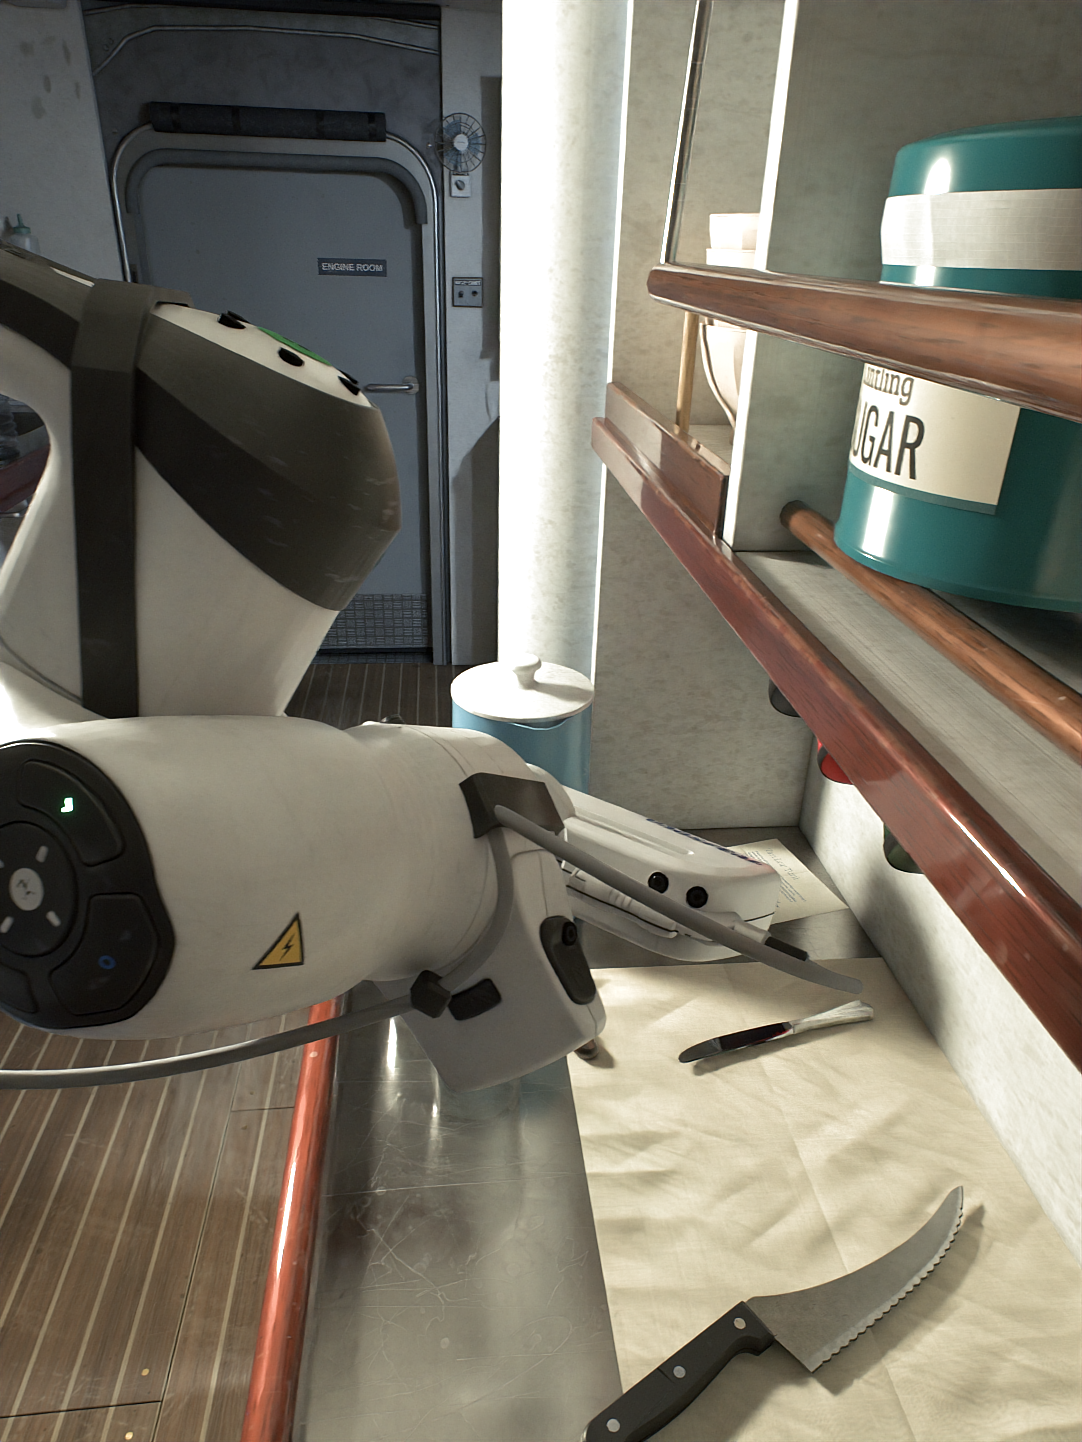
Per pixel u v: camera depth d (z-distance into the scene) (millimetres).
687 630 949
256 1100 1857
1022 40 421
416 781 307
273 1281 555
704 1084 733
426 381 3308
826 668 361
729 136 770
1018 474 342
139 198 3093
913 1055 765
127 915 222
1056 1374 555
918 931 802
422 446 3497
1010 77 426
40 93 2870
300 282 3234
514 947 331
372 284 3255
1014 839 259
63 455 276
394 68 2943
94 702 284
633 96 752
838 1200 648
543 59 800
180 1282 1539
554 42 790
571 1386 542
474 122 2995
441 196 3098
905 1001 819
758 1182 659
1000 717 335
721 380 735
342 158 2996
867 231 447
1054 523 342
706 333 731
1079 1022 220
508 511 988
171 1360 1437
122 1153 1747
